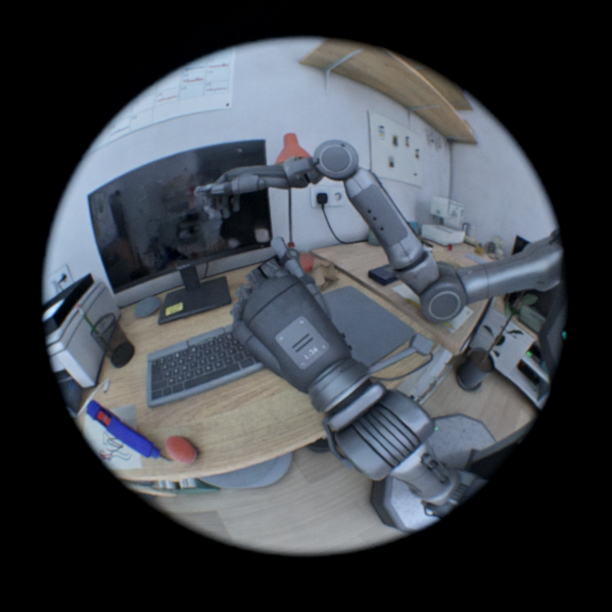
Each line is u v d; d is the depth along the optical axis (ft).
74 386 0.415
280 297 0.595
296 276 0.656
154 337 1.103
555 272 0.369
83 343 0.599
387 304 1.370
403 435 0.341
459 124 1.570
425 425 0.339
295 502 1.436
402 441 0.331
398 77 0.932
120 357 0.871
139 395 0.677
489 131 1.434
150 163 0.782
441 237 2.685
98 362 0.718
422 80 0.797
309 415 0.710
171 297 1.499
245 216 1.378
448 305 0.955
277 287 0.607
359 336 1.094
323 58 0.805
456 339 0.980
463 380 2.723
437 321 1.068
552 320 0.401
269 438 0.613
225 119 1.166
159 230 1.092
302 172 0.665
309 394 0.529
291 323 0.573
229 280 1.809
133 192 0.822
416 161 2.516
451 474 0.389
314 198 2.112
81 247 0.900
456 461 1.060
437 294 0.959
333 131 1.731
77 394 0.413
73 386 0.405
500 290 0.754
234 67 0.729
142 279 1.183
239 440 0.593
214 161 1.033
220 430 0.622
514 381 1.929
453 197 3.535
